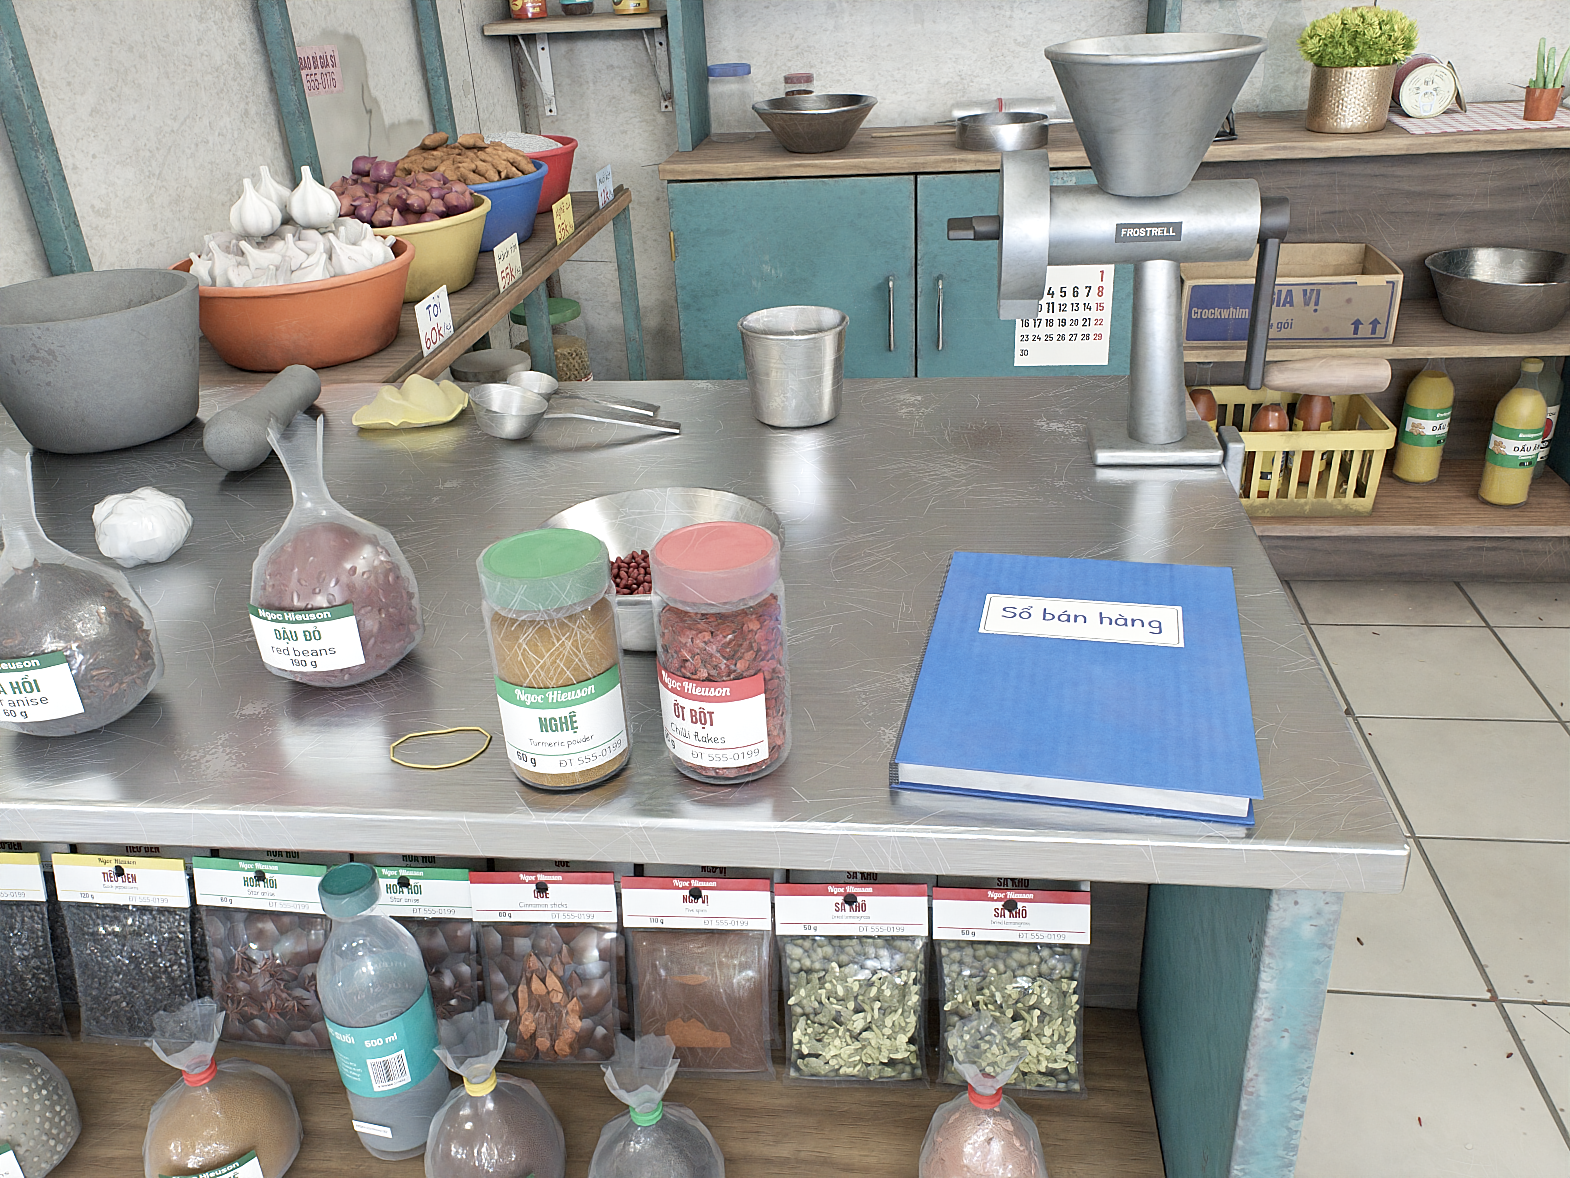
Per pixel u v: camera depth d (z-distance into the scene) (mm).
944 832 539
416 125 2044
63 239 1190
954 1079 873
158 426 1011
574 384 1096
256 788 591
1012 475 872
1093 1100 865
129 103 1338
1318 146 2070
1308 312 2247
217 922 922
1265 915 567
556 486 896
